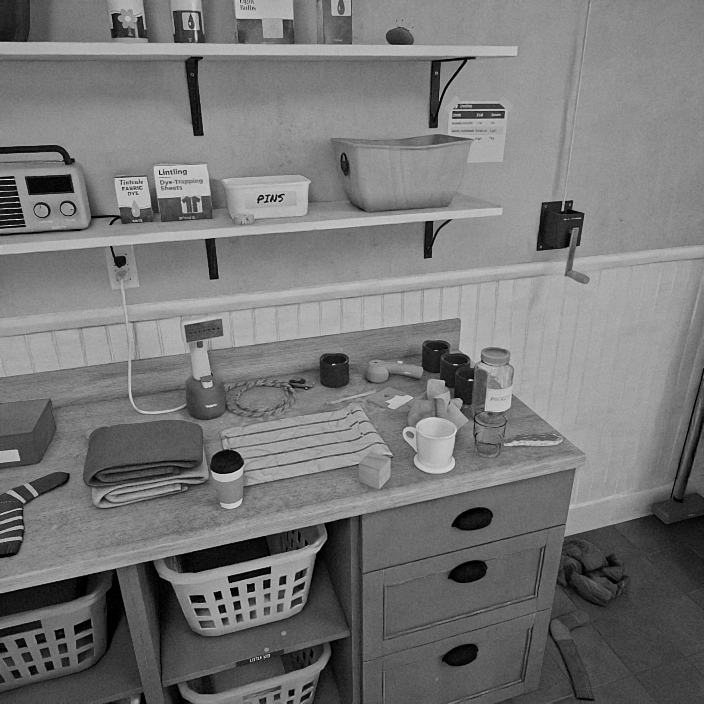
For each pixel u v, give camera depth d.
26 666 1.246
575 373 2.102
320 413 1.505
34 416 1.353
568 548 2.263
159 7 1.309
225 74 1.400
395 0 1.449
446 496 1.289
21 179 1.207
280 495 1.216
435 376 1.707
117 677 1.302
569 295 1.960
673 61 1.743
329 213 1.434
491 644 1.555
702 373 2.286
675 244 2.012
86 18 1.277
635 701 1.761
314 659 1.601
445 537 1.338
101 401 1.592
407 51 1.271
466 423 1.467
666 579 2.192
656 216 1.942
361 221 1.388
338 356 1.687
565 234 1.763
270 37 1.269
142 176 1.317
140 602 1.177
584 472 2.317
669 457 2.438
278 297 1.634
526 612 1.535
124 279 1.461
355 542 1.289
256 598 1.358
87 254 1.461
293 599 1.491
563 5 1.580
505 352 1.437
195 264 1.550
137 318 1.544
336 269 1.675
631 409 2.262
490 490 1.323
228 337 1.656
